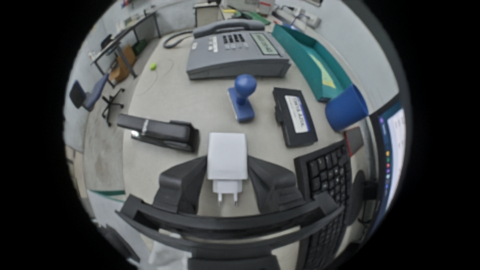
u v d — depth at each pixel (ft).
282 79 0.737
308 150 0.553
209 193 0.413
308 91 0.744
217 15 2.396
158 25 4.050
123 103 2.823
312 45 1.195
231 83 0.648
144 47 4.303
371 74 0.489
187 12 4.074
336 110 0.565
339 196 0.360
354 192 0.430
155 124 0.355
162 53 0.715
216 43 0.630
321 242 0.233
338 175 0.413
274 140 0.548
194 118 0.533
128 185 0.324
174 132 0.368
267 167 0.286
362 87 0.685
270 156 0.514
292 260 0.232
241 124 0.556
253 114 0.527
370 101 0.619
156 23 3.625
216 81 0.640
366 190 0.377
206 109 0.561
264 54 0.569
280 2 1.499
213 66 0.557
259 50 0.587
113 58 3.542
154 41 4.694
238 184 0.390
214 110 0.565
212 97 0.593
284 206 0.168
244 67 0.606
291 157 0.525
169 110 0.529
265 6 1.498
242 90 0.409
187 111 0.542
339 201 0.347
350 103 0.434
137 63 3.736
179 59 0.692
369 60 0.433
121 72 2.852
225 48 0.588
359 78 0.720
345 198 0.380
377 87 0.448
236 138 0.429
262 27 0.685
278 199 0.185
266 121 0.583
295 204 0.167
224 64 0.559
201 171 0.361
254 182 0.336
